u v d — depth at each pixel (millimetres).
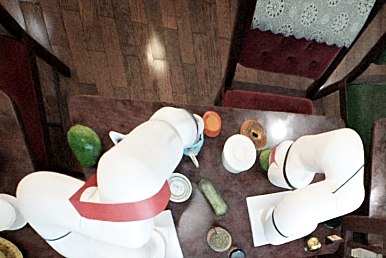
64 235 371
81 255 441
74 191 289
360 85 1123
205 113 657
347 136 372
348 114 1183
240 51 795
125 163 256
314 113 1472
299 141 485
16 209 583
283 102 1003
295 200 394
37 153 791
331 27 704
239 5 637
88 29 1014
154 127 333
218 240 717
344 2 649
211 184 727
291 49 777
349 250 1092
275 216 478
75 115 604
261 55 801
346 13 674
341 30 720
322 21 693
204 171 750
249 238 865
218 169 764
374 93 1144
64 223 294
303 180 501
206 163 746
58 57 1003
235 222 830
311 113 1064
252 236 868
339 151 377
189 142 451
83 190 294
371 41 1483
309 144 441
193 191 754
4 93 550
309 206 387
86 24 1008
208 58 1197
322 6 647
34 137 777
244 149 686
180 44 1141
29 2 934
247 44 750
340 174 394
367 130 1183
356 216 986
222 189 785
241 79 1276
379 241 1105
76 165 1119
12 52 700
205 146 732
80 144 568
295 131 822
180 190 731
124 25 1051
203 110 704
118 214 284
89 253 445
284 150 557
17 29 706
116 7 1027
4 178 587
